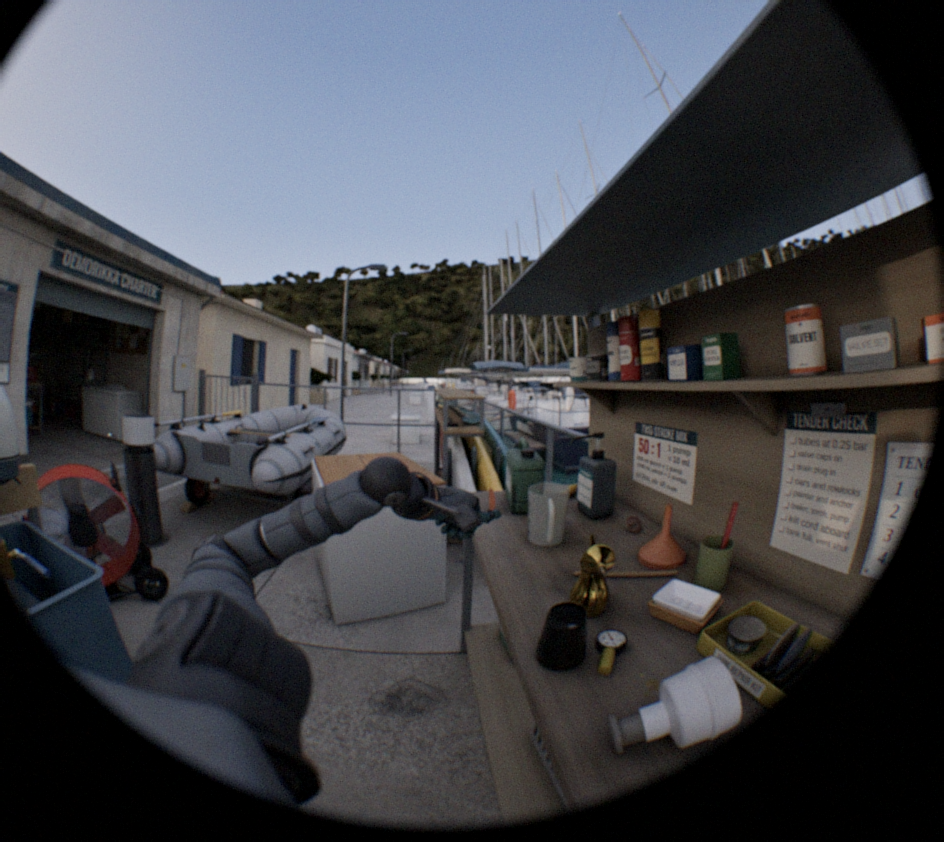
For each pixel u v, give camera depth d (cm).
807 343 34.1
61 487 81.5
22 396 153.5
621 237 60.5
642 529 76.8
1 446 36.2
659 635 34.3
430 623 130.7
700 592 38.1
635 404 100.6
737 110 22.9
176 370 413.7
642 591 48.6
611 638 35.7
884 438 20.1
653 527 76.5
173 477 289.3
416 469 184.9
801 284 40.9
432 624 129.9
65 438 297.3
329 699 73.4
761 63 16.0
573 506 103.1
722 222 48.1
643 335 82.4
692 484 68.1
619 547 69.5
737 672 17.8
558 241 64.9
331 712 66.8
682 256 67.1
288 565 174.4
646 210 48.7
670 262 71.8
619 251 67.9
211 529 199.6
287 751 5.2
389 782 37.7
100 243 242.5
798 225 41.9
